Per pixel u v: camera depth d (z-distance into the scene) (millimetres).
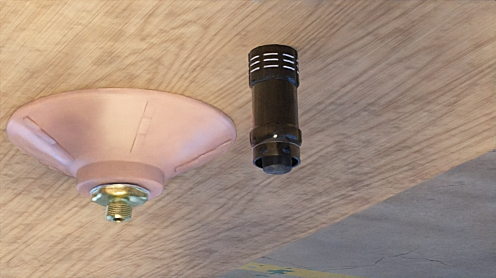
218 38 443
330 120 520
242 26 434
